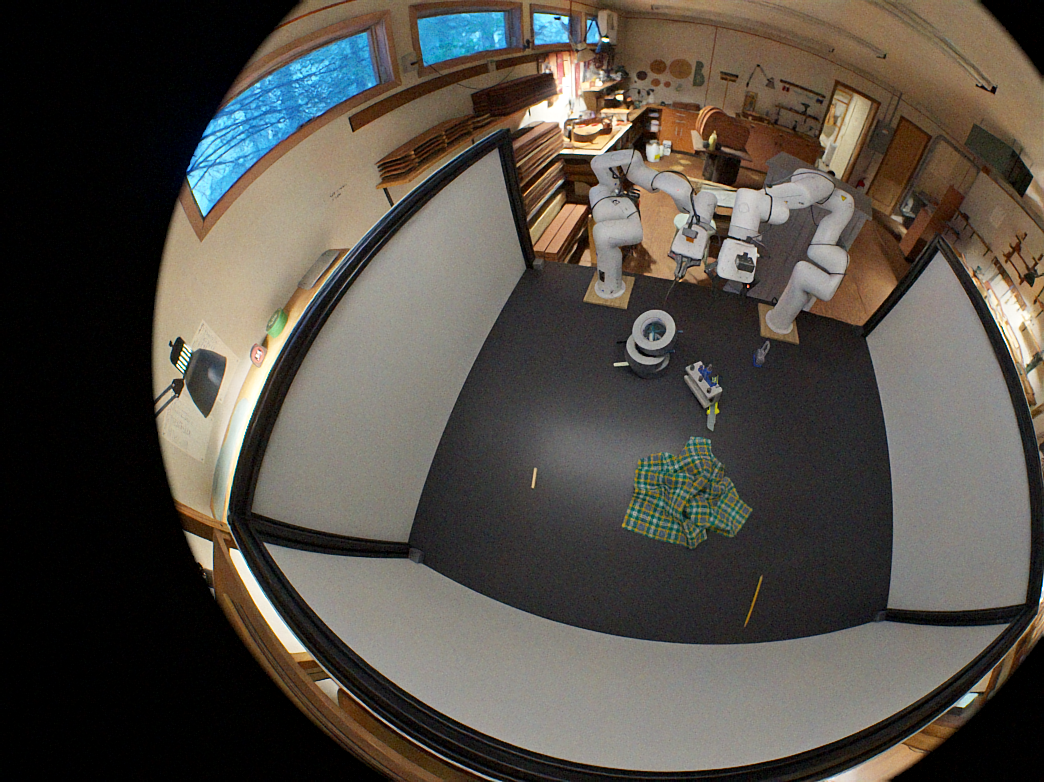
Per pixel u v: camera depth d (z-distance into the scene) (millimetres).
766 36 2500
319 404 359
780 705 219
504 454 827
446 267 733
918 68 875
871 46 1050
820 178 681
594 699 253
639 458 855
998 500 309
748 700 255
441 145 973
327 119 437
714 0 1437
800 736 121
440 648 251
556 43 1698
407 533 629
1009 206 1262
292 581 132
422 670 171
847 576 637
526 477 797
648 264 2643
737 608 615
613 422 912
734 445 890
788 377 1035
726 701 261
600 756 117
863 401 993
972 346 534
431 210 601
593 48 2341
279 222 436
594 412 925
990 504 334
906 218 4173
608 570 674
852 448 886
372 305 489
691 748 140
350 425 449
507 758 68
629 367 1020
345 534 385
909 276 842
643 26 2767
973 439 474
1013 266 1348
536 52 1525
